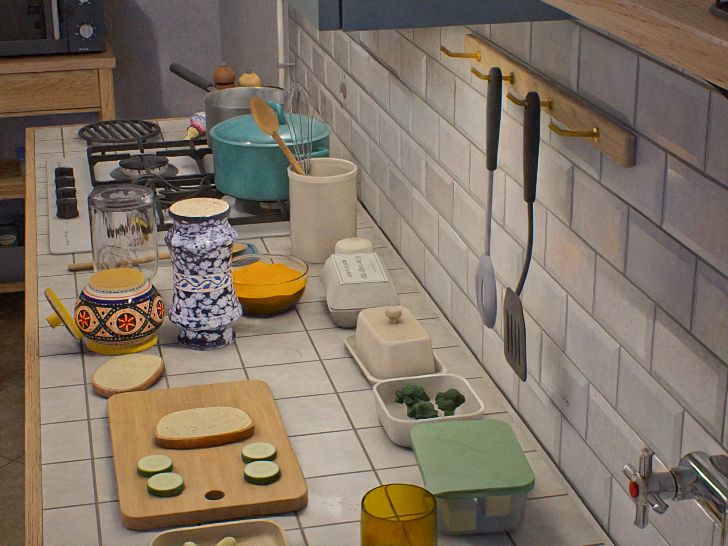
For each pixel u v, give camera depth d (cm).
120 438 167.1
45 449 168.4
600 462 148.5
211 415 169.5
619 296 138.6
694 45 70.9
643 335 133.5
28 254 233.8
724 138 113.6
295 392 182.7
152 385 184.6
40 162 286.8
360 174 255.8
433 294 210.3
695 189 119.7
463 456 152.2
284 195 243.7
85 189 266.3
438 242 205.7
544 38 153.1
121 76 452.6
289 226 244.4
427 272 212.7
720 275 117.1
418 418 167.9
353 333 197.0
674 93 122.0
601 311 143.8
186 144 289.4
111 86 408.1
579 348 151.0
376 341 184.4
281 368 189.9
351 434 171.3
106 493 158.2
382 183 237.5
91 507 155.3
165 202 248.4
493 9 114.9
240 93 284.2
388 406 176.4
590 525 150.7
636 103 130.7
